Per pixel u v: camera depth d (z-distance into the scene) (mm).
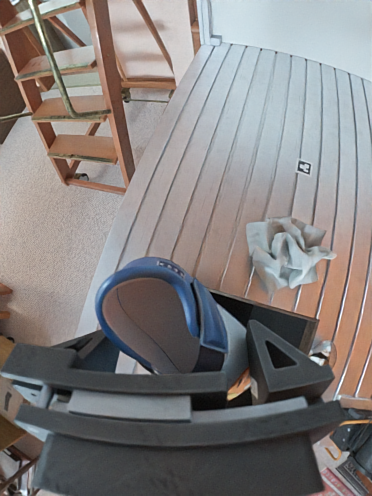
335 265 476
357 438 296
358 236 483
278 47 641
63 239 1387
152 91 1599
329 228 497
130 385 63
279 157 553
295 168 541
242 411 59
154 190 572
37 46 1413
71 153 1032
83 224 1391
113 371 108
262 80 626
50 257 1371
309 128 565
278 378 83
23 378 62
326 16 442
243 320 474
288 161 548
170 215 551
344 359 423
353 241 485
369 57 502
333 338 443
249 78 633
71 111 594
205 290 116
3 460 897
